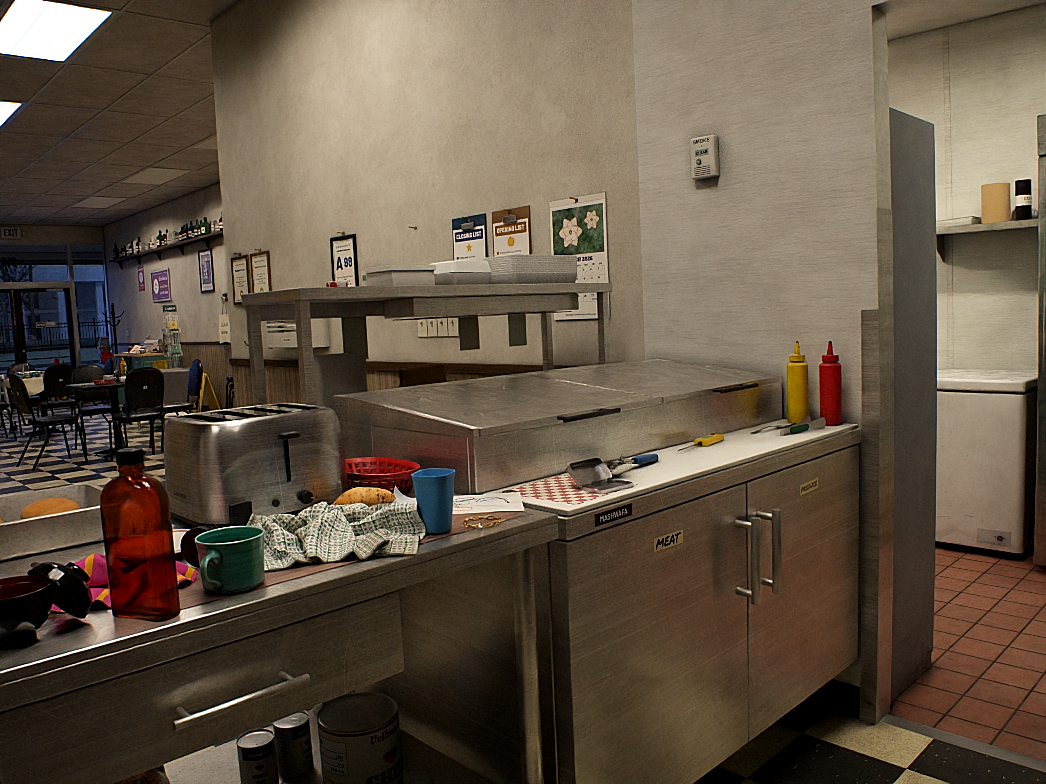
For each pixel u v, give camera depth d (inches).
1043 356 132.69
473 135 133.05
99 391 345.70
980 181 166.68
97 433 395.16
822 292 92.68
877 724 92.61
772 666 78.85
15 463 312.36
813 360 94.32
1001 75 161.41
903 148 93.35
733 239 100.36
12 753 33.77
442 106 138.01
